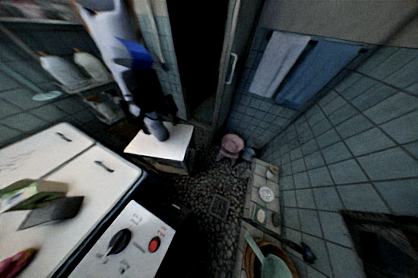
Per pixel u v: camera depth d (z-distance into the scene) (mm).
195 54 1532
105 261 256
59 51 521
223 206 892
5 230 299
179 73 990
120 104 197
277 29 506
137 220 317
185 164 652
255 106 896
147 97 234
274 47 510
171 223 349
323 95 625
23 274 252
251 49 611
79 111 681
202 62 1452
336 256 303
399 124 287
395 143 281
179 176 1034
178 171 927
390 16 358
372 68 412
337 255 302
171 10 661
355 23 400
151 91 235
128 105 207
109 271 246
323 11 412
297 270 384
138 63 177
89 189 395
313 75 522
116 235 280
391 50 372
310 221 414
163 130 583
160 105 254
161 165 949
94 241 332
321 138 522
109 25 164
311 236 388
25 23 418
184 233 749
